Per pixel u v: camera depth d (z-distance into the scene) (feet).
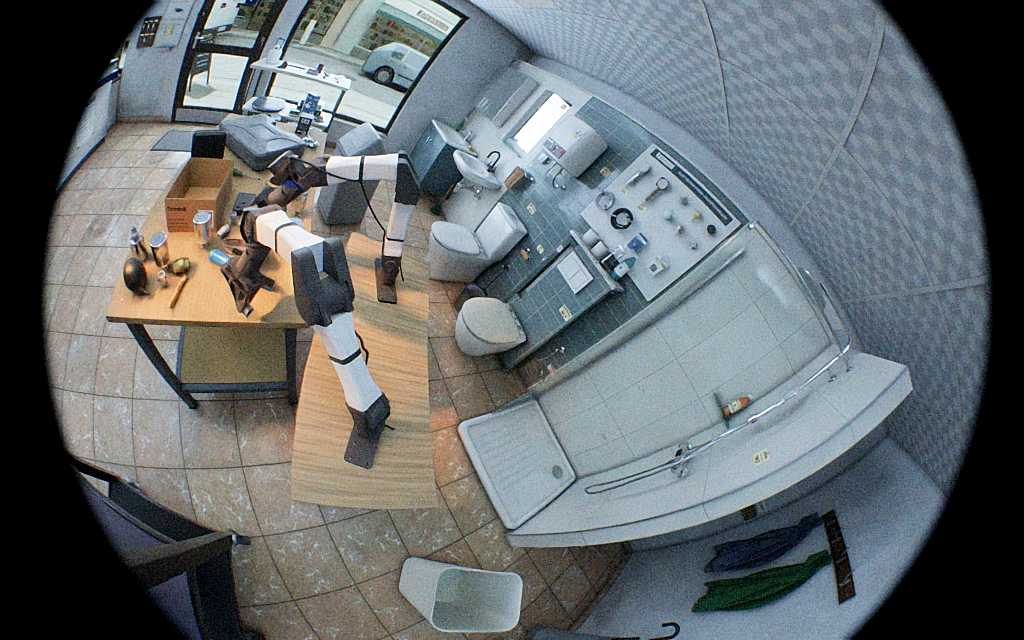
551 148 5.864
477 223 9.042
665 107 4.812
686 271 4.786
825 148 1.362
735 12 0.935
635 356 5.458
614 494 3.943
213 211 1.399
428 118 9.289
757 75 1.546
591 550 4.851
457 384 6.032
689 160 4.567
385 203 8.374
